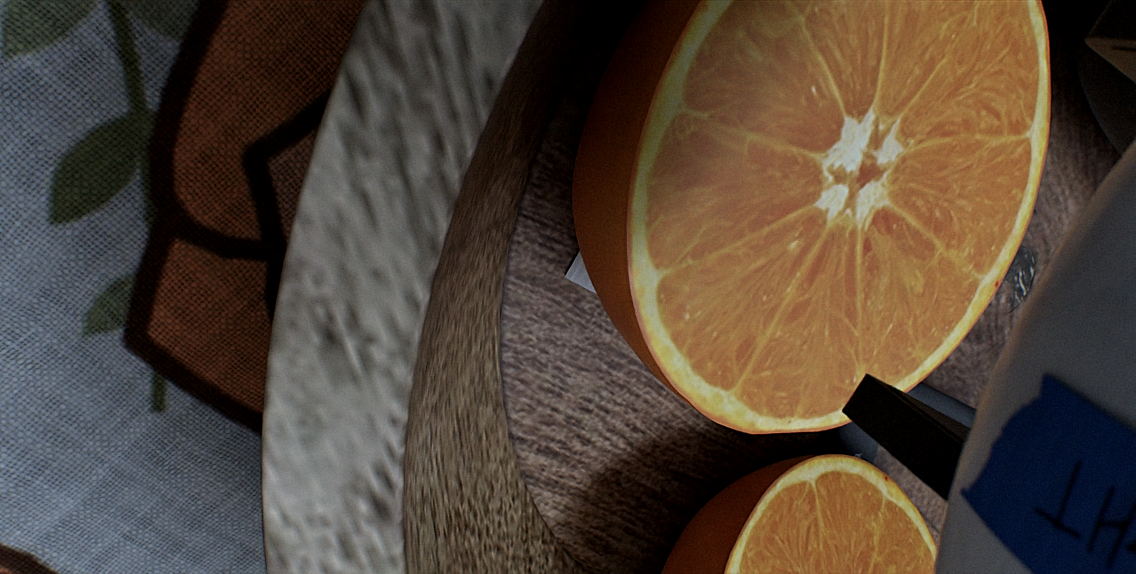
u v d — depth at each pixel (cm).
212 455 16.2
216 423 16.0
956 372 20.0
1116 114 14.8
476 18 8.4
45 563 15.6
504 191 12.8
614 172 10.7
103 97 13.2
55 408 14.7
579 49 13.1
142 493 15.9
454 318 12.0
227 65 13.8
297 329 8.8
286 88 14.3
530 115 12.4
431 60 8.3
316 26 14.1
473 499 13.9
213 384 15.7
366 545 10.1
